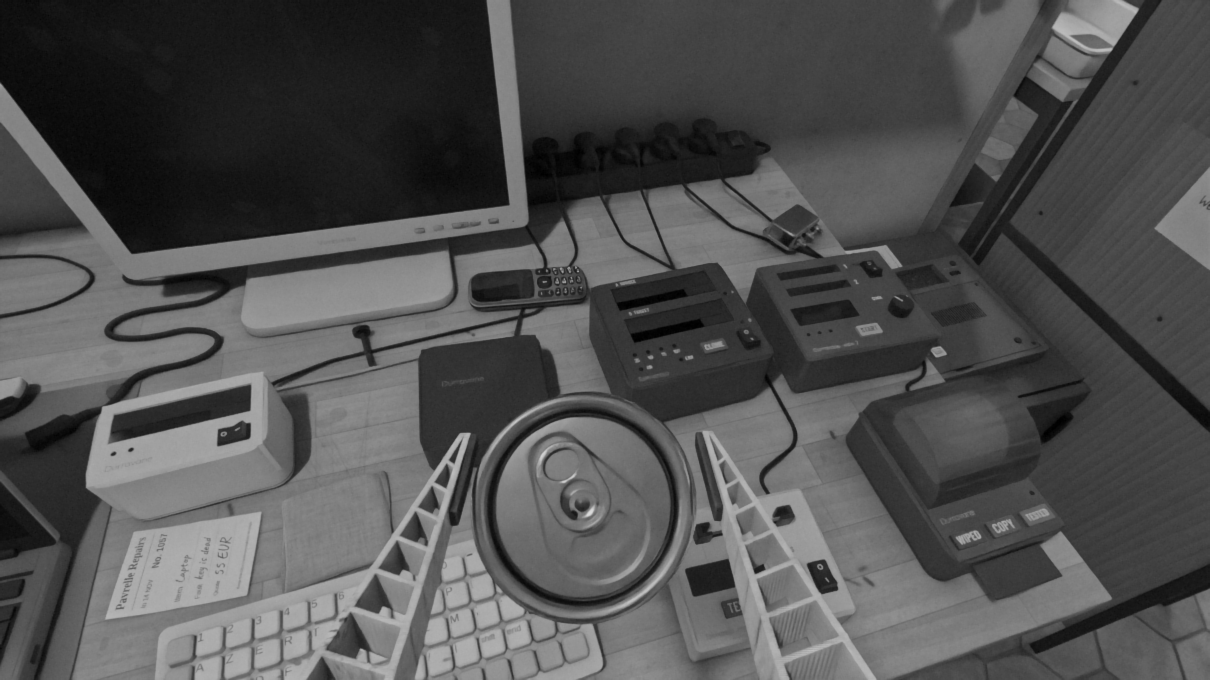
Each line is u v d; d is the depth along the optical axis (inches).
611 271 28.49
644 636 18.45
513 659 17.23
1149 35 32.71
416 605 4.75
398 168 23.68
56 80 18.47
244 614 17.65
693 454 22.52
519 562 6.36
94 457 18.51
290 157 22.20
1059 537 21.13
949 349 38.13
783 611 4.76
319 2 18.76
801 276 26.20
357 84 20.90
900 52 34.89
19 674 16.38
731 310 23.47
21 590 17.91
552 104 31.21
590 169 30.96
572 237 29.14
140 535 19.59
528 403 21.53
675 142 30.72
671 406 22.53
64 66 18.25
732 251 29.79
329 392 23.48
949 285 41.85
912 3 32.72
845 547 20.53
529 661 17.21
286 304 25.39
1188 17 30.90
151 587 18.62
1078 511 42.34
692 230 30.65
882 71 35.54
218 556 19.32
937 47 35.36
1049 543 20.97
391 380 23.97
